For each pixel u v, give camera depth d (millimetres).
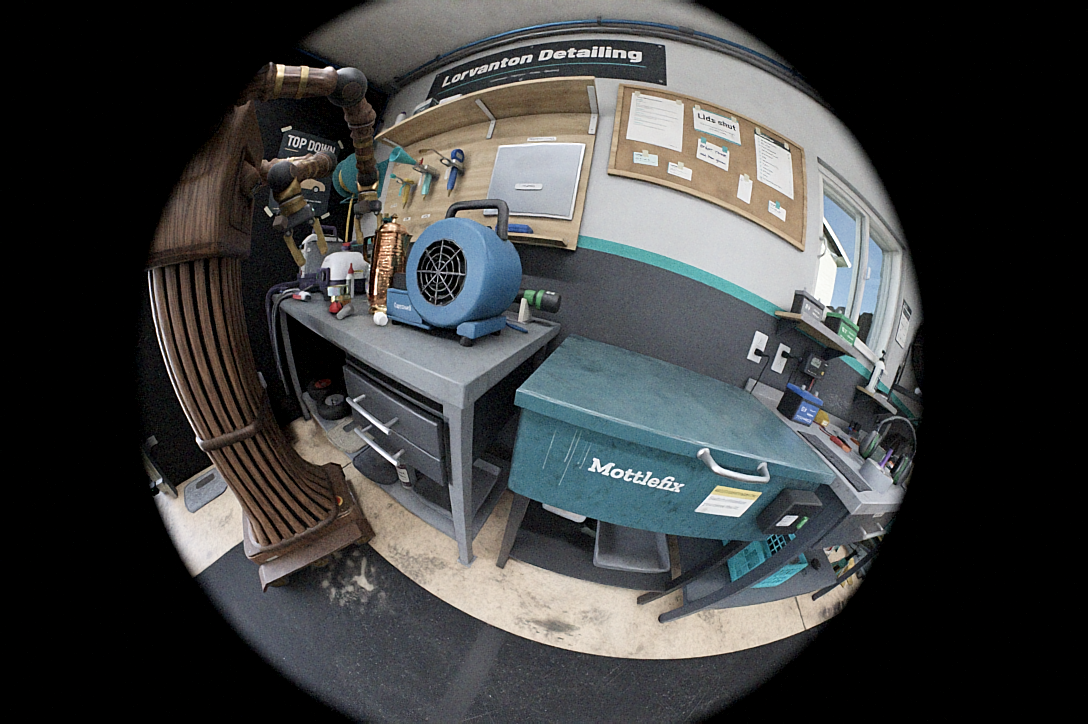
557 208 633
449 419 342
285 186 170
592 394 328
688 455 241
